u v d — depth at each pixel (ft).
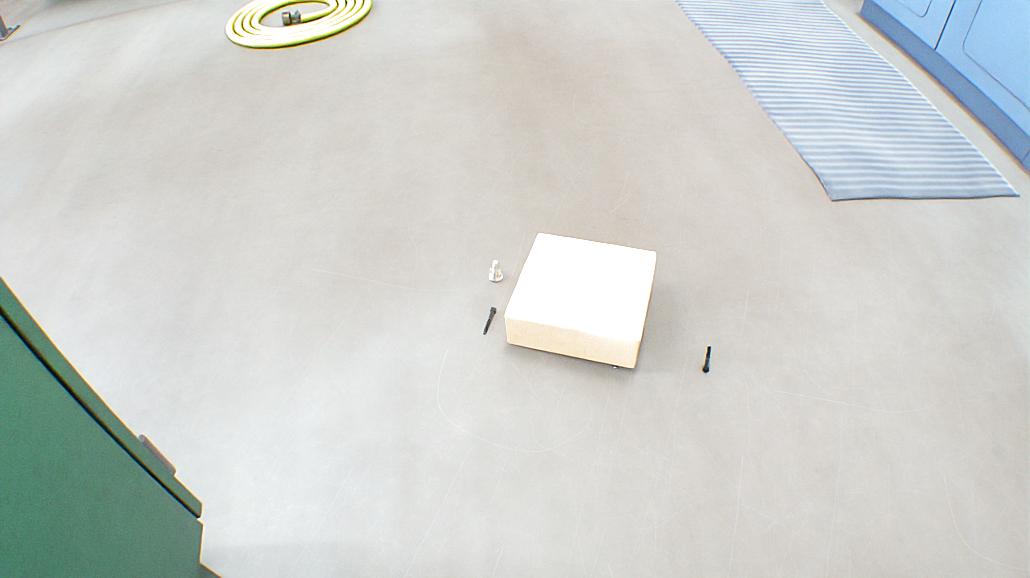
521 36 4.271
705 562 1.866
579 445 2.153
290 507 1.957
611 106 3.639
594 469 2.091
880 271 2.770
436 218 2.924
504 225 2.900
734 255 2.807
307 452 2.099
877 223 3.012
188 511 1.551
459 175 3.148
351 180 3.114
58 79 4.092
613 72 3.935
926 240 2.941
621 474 2.079
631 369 2.373
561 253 2.524
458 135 3.391
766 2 5.004
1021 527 1.871
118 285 2.604
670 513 1.983
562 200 3.030
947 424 2.194
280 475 2.034
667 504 2.005
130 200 3.021
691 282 2.685
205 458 2.057
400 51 4.097
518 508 1.992
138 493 1.293
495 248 2.796
